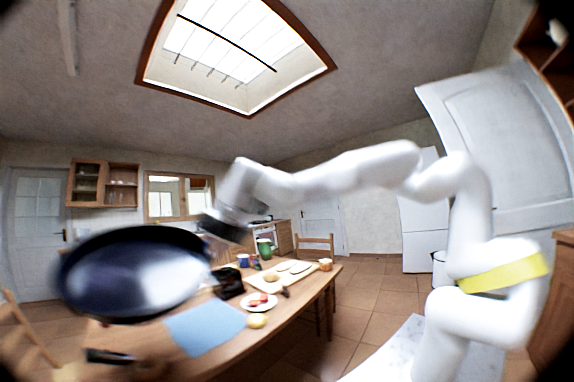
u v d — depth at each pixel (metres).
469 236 0.150
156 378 0.119
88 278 0.167
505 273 0.076
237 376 0.434
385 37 0.579
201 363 0.197
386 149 0.246
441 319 0.117
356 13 0.440
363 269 1.816
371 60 0.821
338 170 0.292
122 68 0.595
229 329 0.350
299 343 0.721
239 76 1.565
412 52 0.650
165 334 0.284
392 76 0.967
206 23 0.814
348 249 2.469
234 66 1.448
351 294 1.282
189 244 0.411
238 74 1.542
